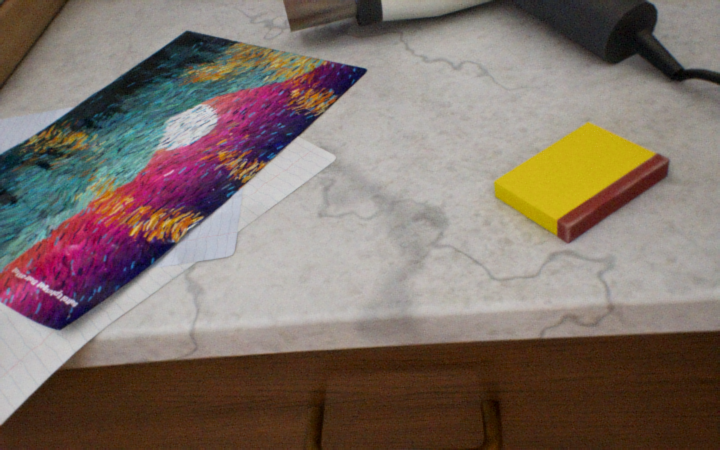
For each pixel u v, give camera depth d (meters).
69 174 0.525
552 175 0.409
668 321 0.360
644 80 0.478
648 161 0.402
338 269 0.405
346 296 0.388
